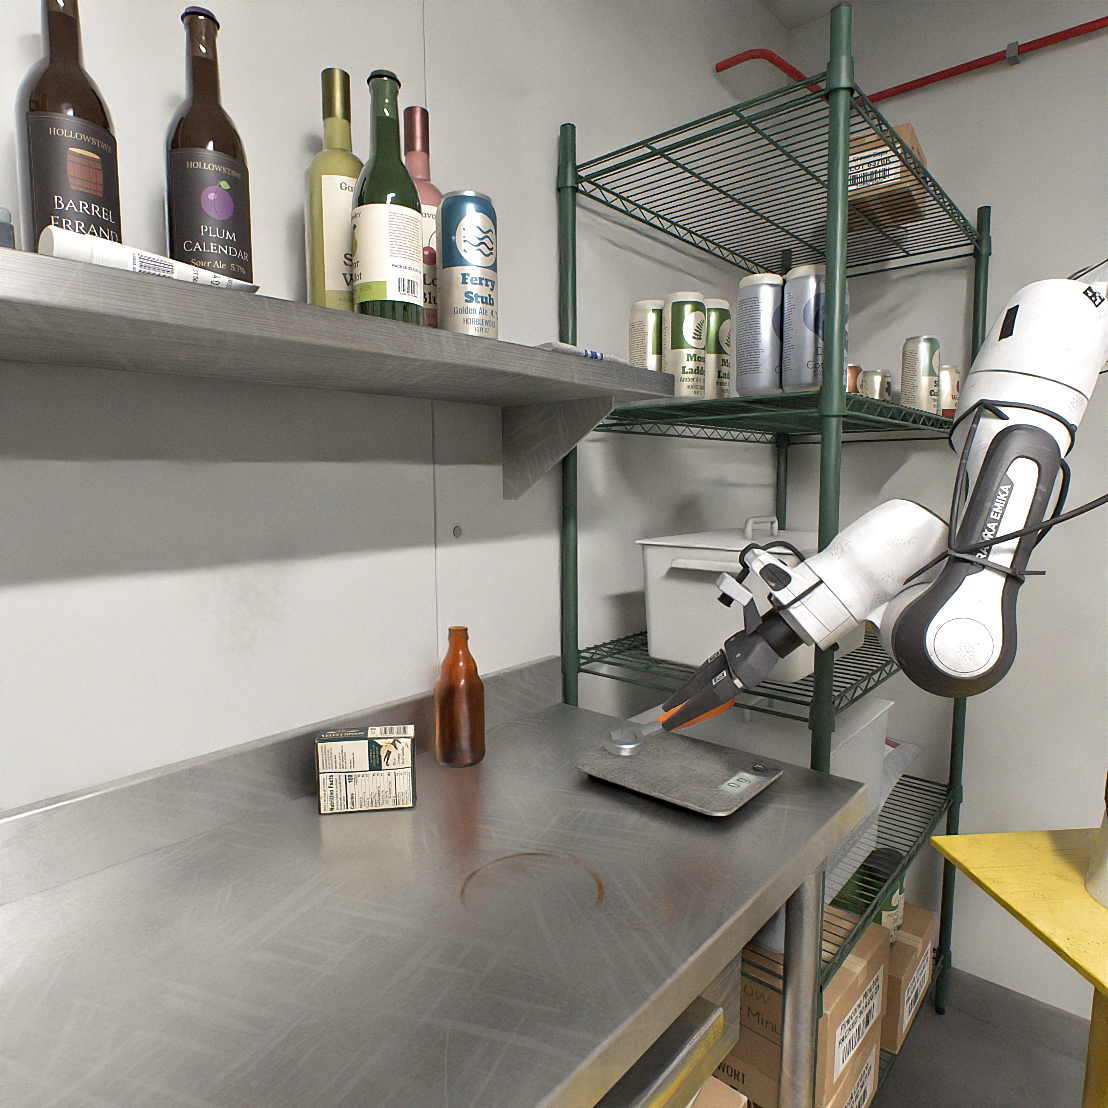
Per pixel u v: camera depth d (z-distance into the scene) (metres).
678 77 1.403
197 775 0.748
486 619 1.100
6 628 0.642
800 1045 0.877
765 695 0.982
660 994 0.519
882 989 1.218
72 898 0.635
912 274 1.618
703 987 0.570
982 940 1.631
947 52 1.531
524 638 1.167
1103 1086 0.786
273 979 0.532
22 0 0.618
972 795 1.623
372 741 0.795
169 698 0.754
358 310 0.691
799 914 0.862
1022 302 0.686
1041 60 1.421
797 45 1.744
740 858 0.699
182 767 0.737
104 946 0.569
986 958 1.628
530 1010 0.500
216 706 0.793
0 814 0.628
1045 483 0.626
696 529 1.563
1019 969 1.583
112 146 0.598
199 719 0.779
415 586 0.992
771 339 0.959
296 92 0.816
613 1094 0.496
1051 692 1.504
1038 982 1.560
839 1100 1.091
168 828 0.728
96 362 0.646
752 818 0.781
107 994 0.515
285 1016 0.494
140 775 0.714
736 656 0.757
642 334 1.101
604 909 0.618
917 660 0.636
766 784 0.831
